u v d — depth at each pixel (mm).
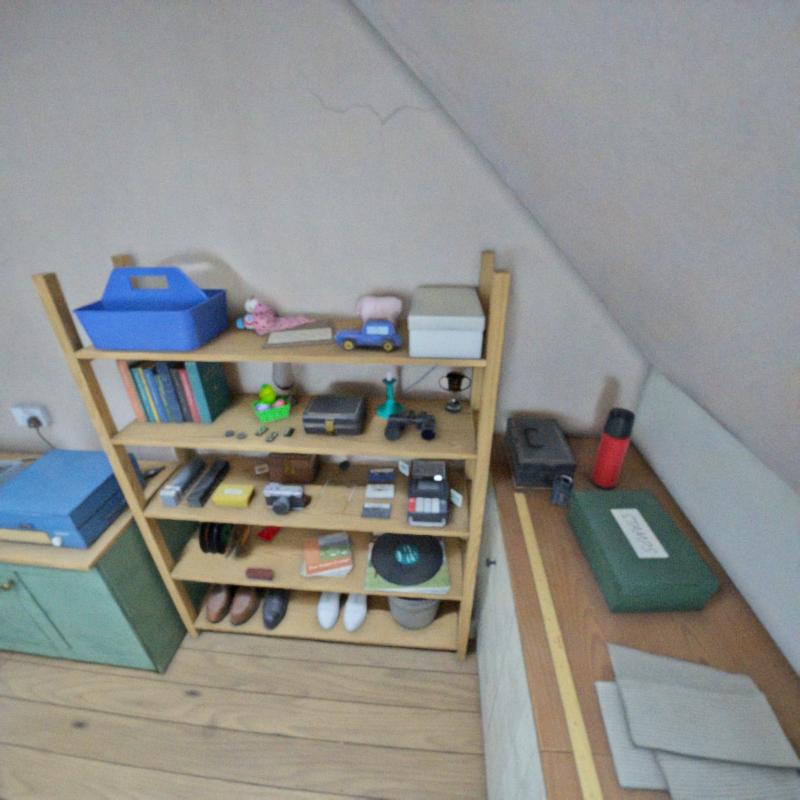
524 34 345
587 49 280
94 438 1733
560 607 895
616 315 1217
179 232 1284
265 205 1225
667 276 514
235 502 1415
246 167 1178
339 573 1559
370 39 1011
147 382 1263
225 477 1573
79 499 1276
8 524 1270
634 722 674
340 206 1211
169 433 1278
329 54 1032
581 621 864
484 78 548
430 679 1616
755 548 880
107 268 1360
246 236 1274
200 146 1160
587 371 1399
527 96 459
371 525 1346
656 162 320
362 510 1397
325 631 1700
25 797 1257
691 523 1109
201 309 1112
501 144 790
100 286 1393
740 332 433
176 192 1226
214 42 1036
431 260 1265
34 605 1431
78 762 1353
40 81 1104
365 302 1201
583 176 507
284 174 1180
